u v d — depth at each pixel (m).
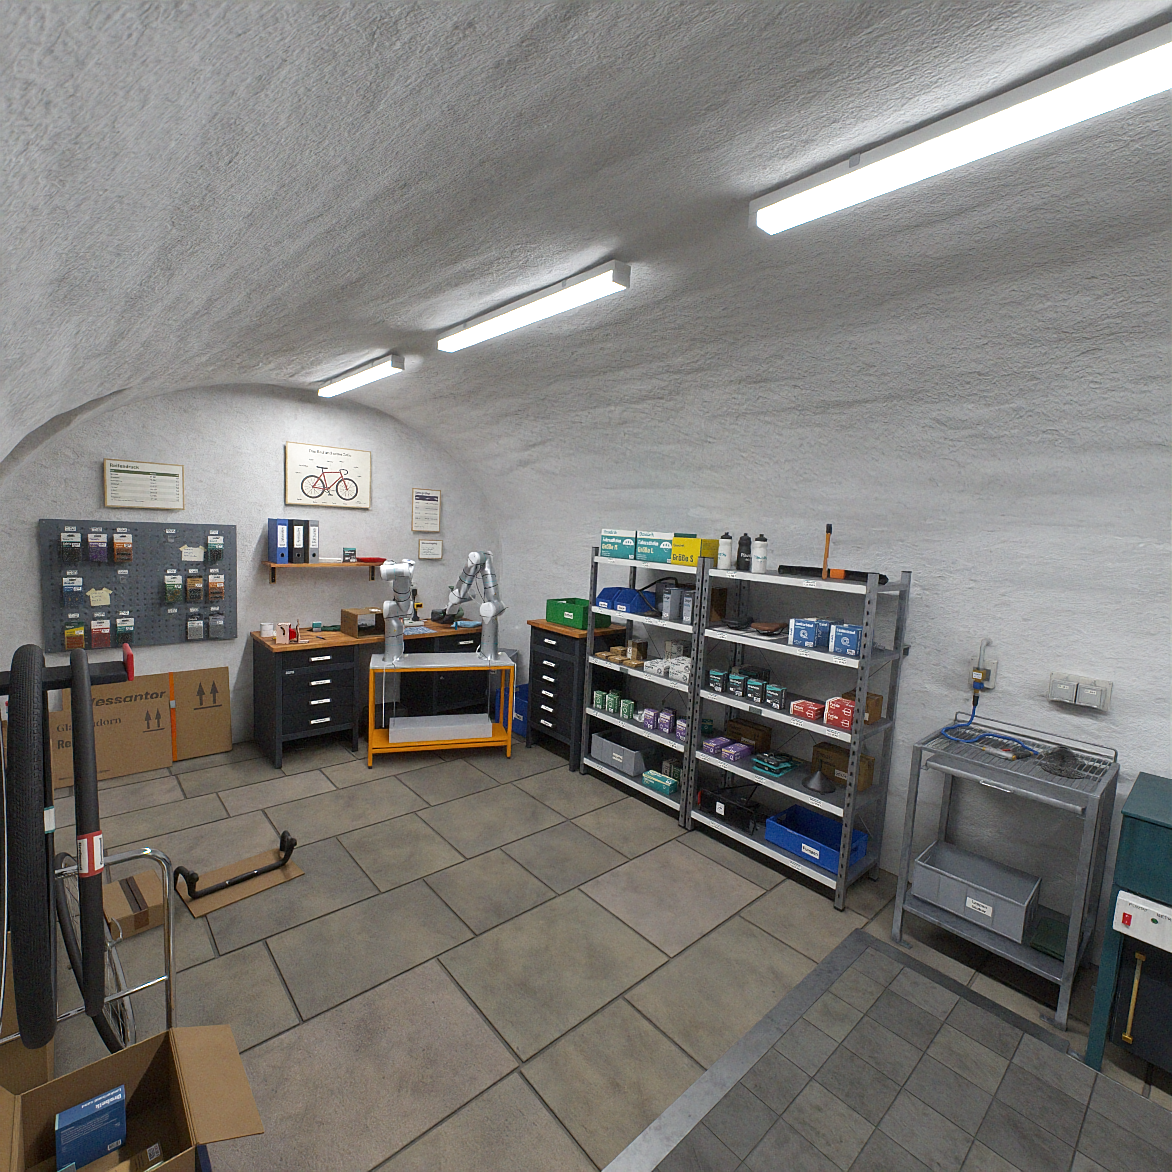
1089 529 2.369
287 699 3.976
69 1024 1.968
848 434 2.731
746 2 0.898
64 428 3.213
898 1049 2.020
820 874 2.833
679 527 3.969
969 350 2.065
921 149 1.263
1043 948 2.282
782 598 3.524
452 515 5.357
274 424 4.317
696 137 1.297
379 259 1.866
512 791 3.820
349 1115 1.717
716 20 0.925
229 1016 2.030
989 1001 2.262
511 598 5.665
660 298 2.254
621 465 3.953
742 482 3.379
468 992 2.183
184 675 4.061
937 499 2.696
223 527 4.139
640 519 4.203
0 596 3.454
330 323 2.649
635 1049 1.981
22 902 0.829
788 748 3.531
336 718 4.211
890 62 1.076
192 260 1.289
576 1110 1.765
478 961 2.338
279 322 2.468
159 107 0.641
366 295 2.243
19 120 0.510
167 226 1.020
